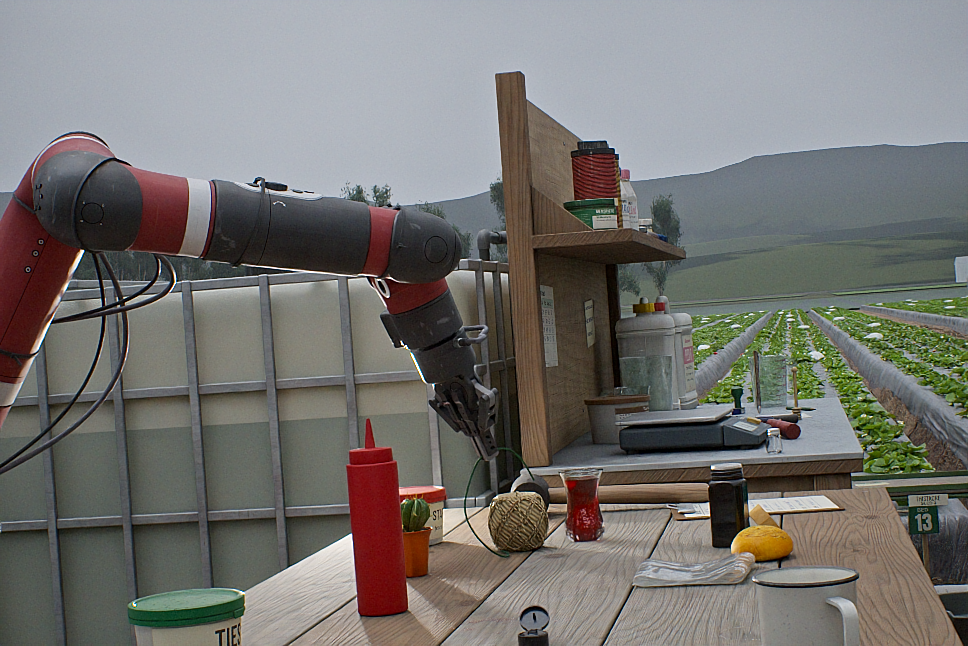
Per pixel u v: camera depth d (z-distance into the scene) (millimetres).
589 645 1510
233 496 2842
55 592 2880
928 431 11197
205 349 2847
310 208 1854
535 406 2762
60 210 1758
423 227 1914
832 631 1298
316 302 2811
